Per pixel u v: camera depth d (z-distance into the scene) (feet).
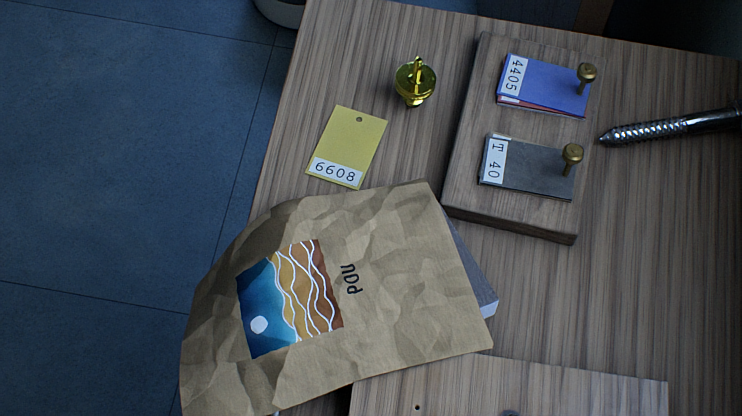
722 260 3.094
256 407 2.752
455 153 3.154
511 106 3.252
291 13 6.520
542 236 3.079
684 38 4.629
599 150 3.271
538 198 3.089
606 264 3.065
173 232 5.914
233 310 2.895
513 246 3.078
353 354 2.766
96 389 5.419
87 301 5.669
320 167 3.173
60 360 5.489
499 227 3.093
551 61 3.356
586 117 3.250
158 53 6.556
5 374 5.433
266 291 2.873
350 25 3.472
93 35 6.599
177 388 5.447
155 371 5.487
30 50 6.511
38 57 6.487
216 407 2.764
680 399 2.863
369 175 3.176
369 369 2.738
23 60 6.469
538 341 2.927
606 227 3.129
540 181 3.101
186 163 6.153
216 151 6.208
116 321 5.619
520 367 2.776
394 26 3.480
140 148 6.189
